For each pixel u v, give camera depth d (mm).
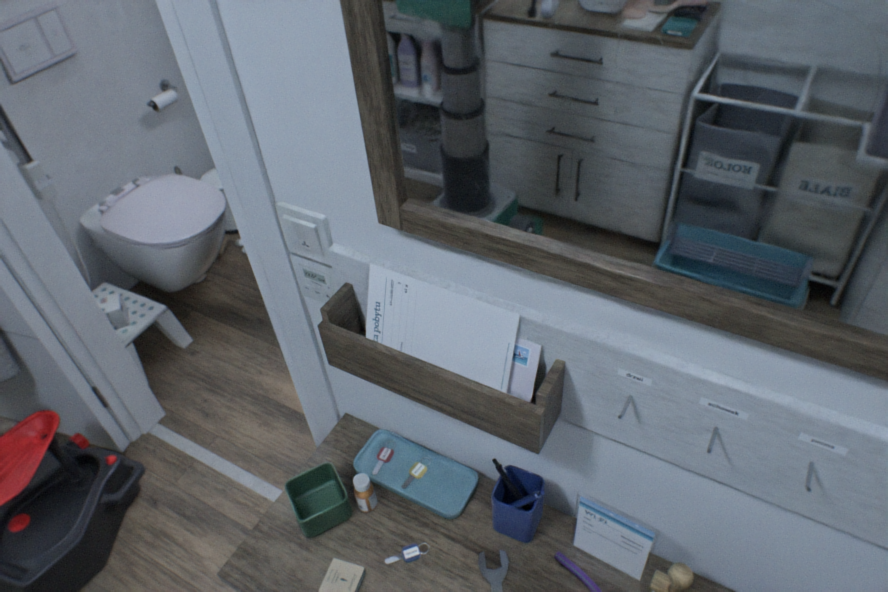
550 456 950
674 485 845
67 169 2328
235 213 942
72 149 2322
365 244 850
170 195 2392
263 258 982
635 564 896
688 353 689
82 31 2228
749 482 743
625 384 743
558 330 742
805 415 640
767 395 656
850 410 631
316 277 940
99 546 1816
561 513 1005
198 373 2353
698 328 661
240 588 955
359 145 739
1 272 1606
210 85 788
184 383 2324
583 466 923
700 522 868
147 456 2111
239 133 819
